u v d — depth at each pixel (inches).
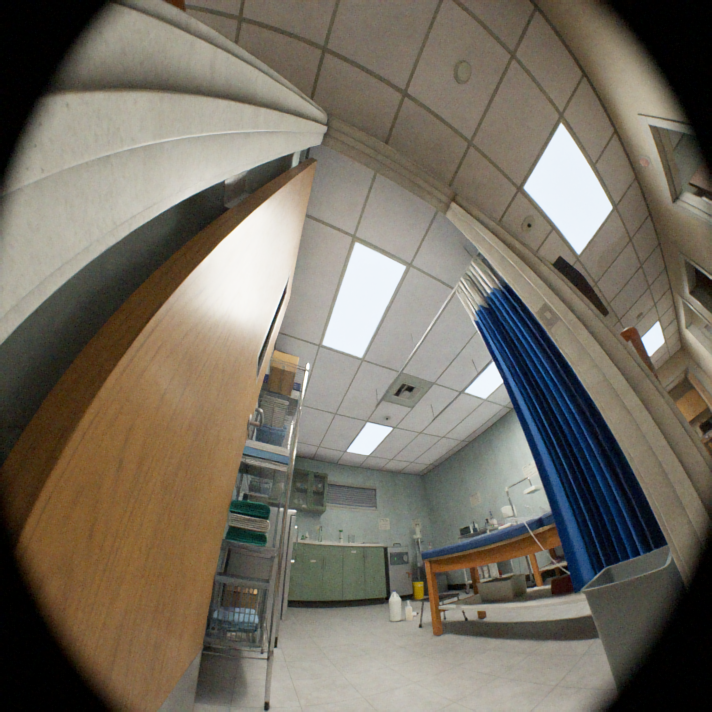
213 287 12.52
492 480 146.57
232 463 29.00
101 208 3.77
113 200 4.07
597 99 38.34
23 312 2.40
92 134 2.61
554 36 31.87
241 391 27.27
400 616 78.87
